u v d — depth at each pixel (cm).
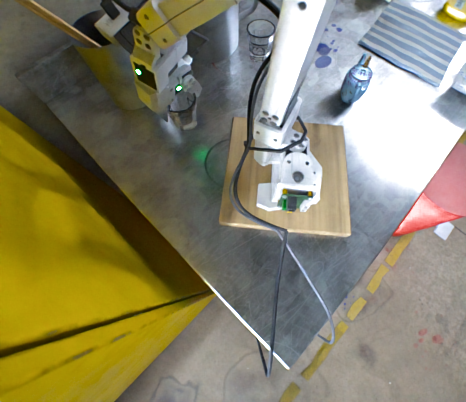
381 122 39.3
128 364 31.4
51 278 14.5
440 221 87.5
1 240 13.4
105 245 27.5
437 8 50.9
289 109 22.2
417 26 48.0
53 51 37.5
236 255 31.5
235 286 30.1
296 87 19.5
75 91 42.0
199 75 43.1
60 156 45.0
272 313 29.0
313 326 28.4
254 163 34.6
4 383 8.0
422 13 49.5
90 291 17.1
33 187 23.1
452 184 79.8
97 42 35.2
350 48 45.8
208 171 36.0
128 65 33.0
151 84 25.3
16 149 27.4
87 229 26.7
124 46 25.8
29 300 11.7
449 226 104.1
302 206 26.2
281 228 29.6
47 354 10.4
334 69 43.7
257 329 28.3
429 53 45.1
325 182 33.4
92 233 27.0
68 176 38.2
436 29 47.8
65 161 45.3
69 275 16.5
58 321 12.2
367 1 51.5
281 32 14.3
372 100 41.0
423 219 90.2
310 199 24.7
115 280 22.2
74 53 39.2
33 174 25.8
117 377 32.6
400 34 47.0
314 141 35.9
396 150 37.3
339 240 32.2
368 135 38.3
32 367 9.3
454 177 80.6
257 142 27.3
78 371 13.7
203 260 31.3
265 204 30.7
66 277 16.0
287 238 32.3
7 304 10.4
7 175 20.3
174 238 32.4
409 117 39.7
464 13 47.7
